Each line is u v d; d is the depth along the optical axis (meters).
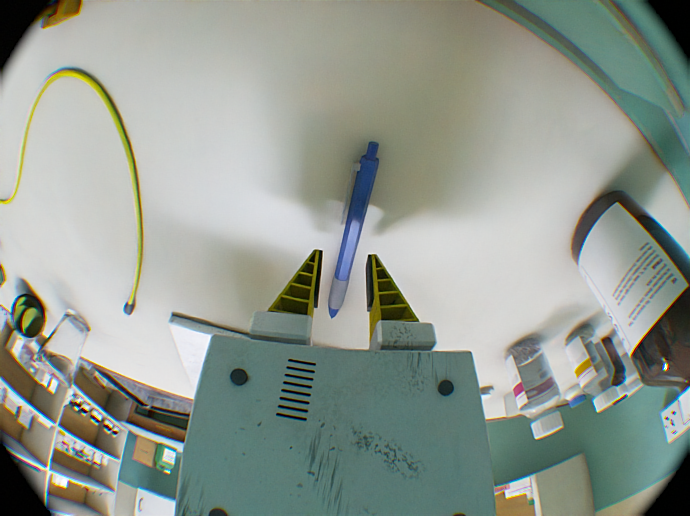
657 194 0.144
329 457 0.074
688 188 0.122
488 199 0.160
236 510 0.056
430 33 0.102
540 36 0.088
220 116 0.126
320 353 0.101
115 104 0.111
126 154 0.129
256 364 0.094
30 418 0.539
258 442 0.074
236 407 0.082
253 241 0.179
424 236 0.178
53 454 0.654
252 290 0.208
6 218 0.144
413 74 0.116
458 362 0.102
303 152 0.142
